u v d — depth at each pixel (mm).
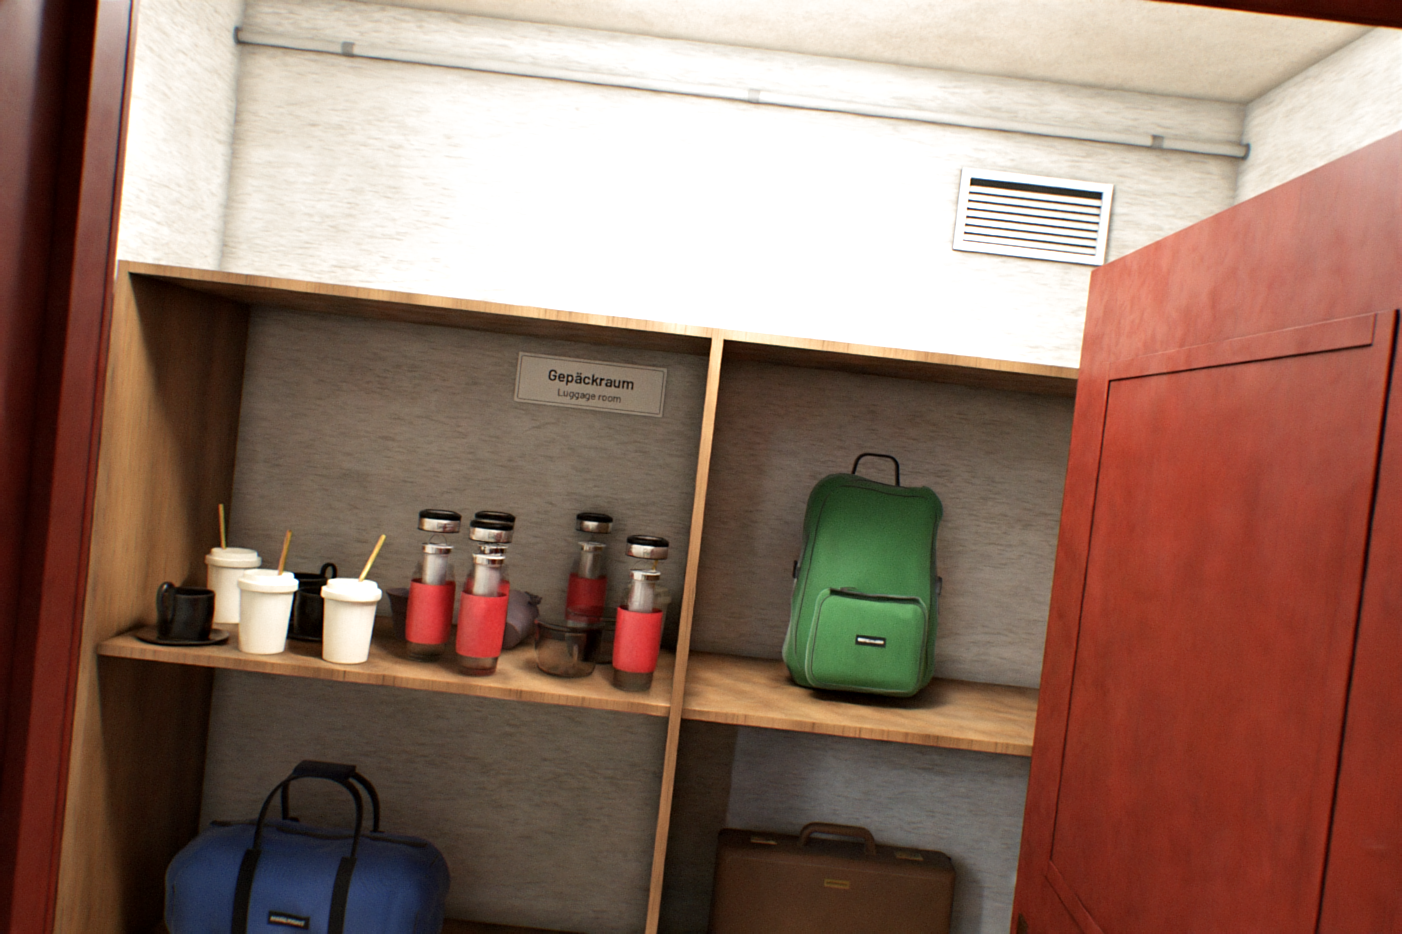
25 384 608
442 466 2260
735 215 2246
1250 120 2219
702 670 2093
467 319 1972
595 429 2260
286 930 1935
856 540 2004
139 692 1959
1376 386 839
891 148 2243
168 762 2106
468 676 1848
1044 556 2273
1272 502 986
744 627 2275
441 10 2219
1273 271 1034
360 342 2251
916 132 2242
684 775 2285
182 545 2062
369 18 2229
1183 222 2251
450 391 2255
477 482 2262
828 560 2000
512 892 2291
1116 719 1301
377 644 2007
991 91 2240
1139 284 1390
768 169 2243
